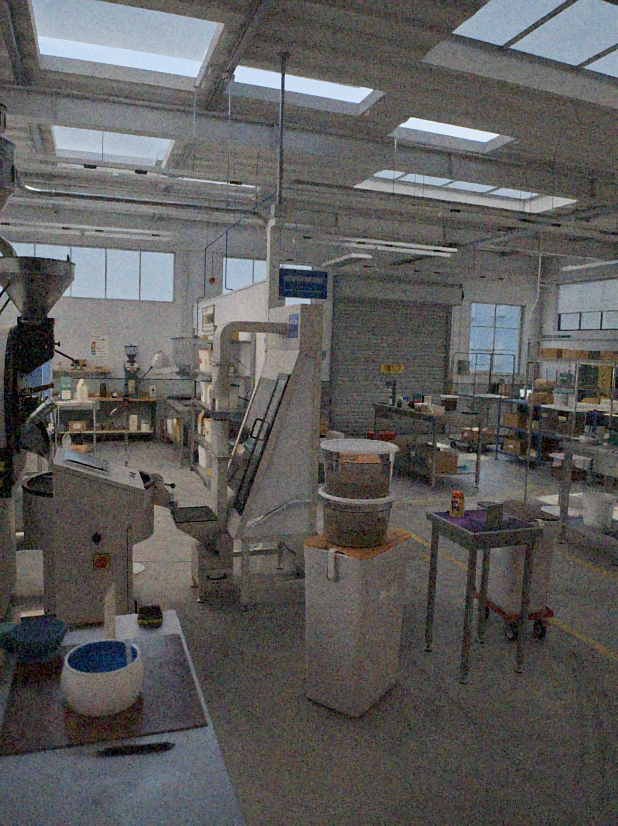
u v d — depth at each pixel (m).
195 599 3.919
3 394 3.136
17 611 3.617
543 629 3.477
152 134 5.228
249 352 6.848
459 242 9.887
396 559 2.795
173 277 10.618
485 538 2.907
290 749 2.453
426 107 5.269
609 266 8.469
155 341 10.520
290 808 2.121
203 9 3.765
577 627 3.658
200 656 3.189
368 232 9.354
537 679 3.047
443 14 3.792
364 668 2.664
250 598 3.969
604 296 11.585
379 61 4.452
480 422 7.437
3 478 3.231
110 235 7.644
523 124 5.596
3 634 1.394
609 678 3.061
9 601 3.548
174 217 10.173
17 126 6.023
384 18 3.820
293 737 2.533
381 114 5.458
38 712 1.161
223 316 8.200
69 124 5.004
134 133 5.209
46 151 6.724
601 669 3.152
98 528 2.577
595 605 3.995
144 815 0.915
